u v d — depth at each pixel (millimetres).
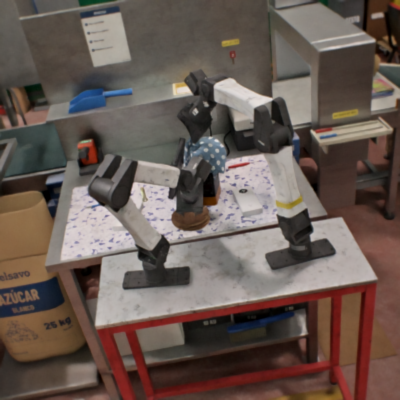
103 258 1576
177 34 1930
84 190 1952
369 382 2027
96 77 1988
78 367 2191
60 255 1628
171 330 1981
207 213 1654
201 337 2057
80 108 1922
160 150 2145
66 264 1601
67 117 1902
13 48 2304
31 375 2192
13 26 2250
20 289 2001
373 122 2326
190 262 1501
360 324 1466
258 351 2231
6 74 2367
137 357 1826
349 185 2637
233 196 1769
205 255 1518
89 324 1823
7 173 2497
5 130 2977
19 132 2911
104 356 1944
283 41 2893
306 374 2099
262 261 1459
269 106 1288
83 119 2082
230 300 1347
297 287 1352
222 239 1570
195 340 2049
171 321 1360
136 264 1528
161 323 1361
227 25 1933
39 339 2158
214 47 1975
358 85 2242
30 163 2554
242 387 2091
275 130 1280
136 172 1222
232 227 1620
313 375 2090
